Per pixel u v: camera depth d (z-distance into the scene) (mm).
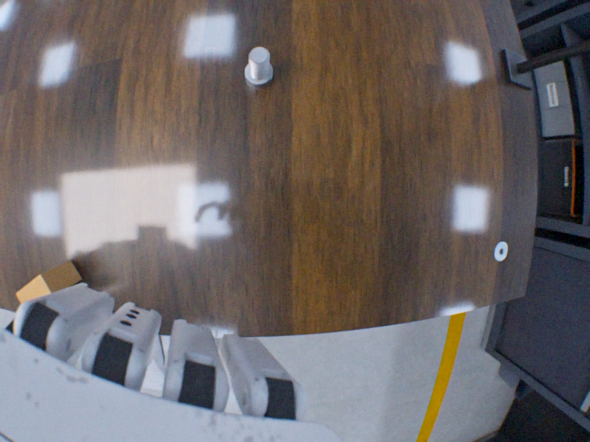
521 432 1295
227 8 296
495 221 378
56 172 290
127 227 313
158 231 319
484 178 367
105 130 295
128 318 73
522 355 1014
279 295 346
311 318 355
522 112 367
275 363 81
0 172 270
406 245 361
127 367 52
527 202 386
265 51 250
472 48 344
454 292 381
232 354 86
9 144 268
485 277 387
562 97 881
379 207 350
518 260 396
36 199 288
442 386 1342
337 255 350
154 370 687
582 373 621
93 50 277
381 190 348
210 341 84
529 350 975
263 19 305
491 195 372
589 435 657
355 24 319
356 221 348
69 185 295
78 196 299
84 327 61
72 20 261
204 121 312
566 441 828
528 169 379
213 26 298
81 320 58
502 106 360
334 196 341
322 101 326
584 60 660
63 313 52
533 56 1022
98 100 288
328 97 327
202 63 303
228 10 297
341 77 326
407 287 368
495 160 367
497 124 362
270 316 348
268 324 349
